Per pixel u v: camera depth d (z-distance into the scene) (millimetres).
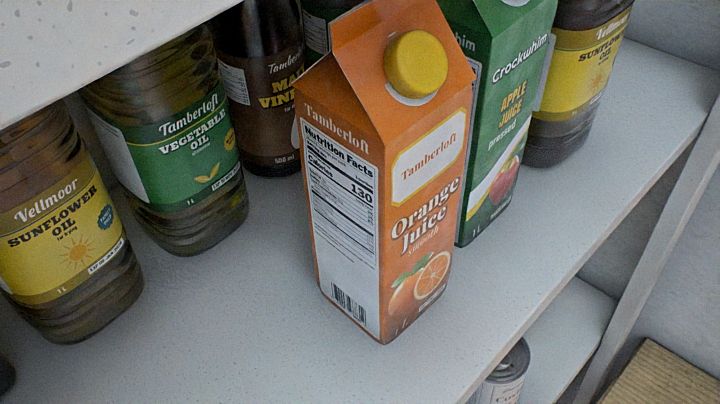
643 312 877
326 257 426
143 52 110
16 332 463
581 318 876
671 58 639
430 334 446
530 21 379
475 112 397
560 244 494
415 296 429
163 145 414
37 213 369
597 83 498
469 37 367
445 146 347
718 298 779
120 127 403
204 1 114
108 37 104
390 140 305
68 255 400
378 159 314
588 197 524
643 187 531
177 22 112
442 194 376
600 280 898
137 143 409
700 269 772
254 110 495
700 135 594
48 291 405
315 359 437
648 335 895
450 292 469
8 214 357
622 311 795
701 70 625
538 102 496
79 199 387
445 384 422
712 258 752
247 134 517
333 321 456
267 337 450
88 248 410
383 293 393
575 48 455
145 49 110
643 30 653
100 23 101
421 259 404
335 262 419
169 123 406
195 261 498
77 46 100
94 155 528
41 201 367
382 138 303
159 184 436
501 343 440
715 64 625
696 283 788
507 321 451
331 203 376
